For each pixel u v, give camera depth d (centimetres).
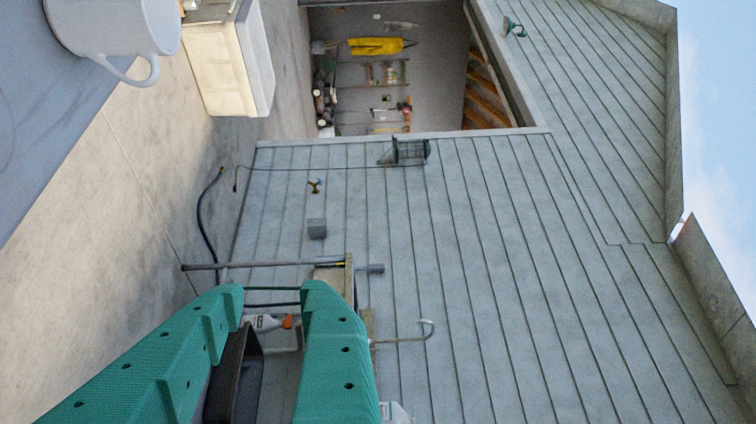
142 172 207.5
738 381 246.8
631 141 394.9
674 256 307.4
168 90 238.2
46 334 143.6
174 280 234.0
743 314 245.6
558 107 434.8
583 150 388.4
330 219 339.7
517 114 465.9
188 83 264.6
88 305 164.8
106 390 8.2
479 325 274.3
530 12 589.1
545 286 292.6
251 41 257.8
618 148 388.8
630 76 472.4
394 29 808.3
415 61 859.2
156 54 44.8
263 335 274.6
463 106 947.9
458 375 252.9
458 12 800.8
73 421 7.6
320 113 858.3
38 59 40.6
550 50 516.8
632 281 294.1
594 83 463.5
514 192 354.5
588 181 361.6
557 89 458.4
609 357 258.3
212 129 300.0
